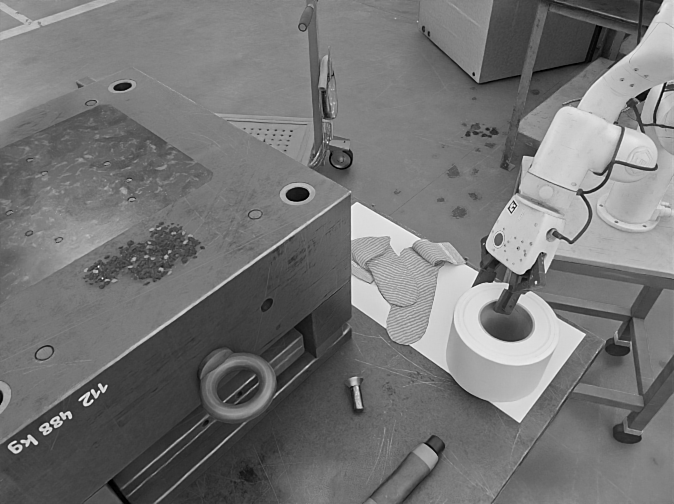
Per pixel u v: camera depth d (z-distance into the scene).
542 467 1.484
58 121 0.834
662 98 0.966
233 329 0.652
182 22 3.589
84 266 0.618
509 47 2.813
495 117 2.704
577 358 0.888
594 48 3.007
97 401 0.538
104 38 3.445
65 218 0.676
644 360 1.474
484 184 2.339
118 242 0.644
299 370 0.850
